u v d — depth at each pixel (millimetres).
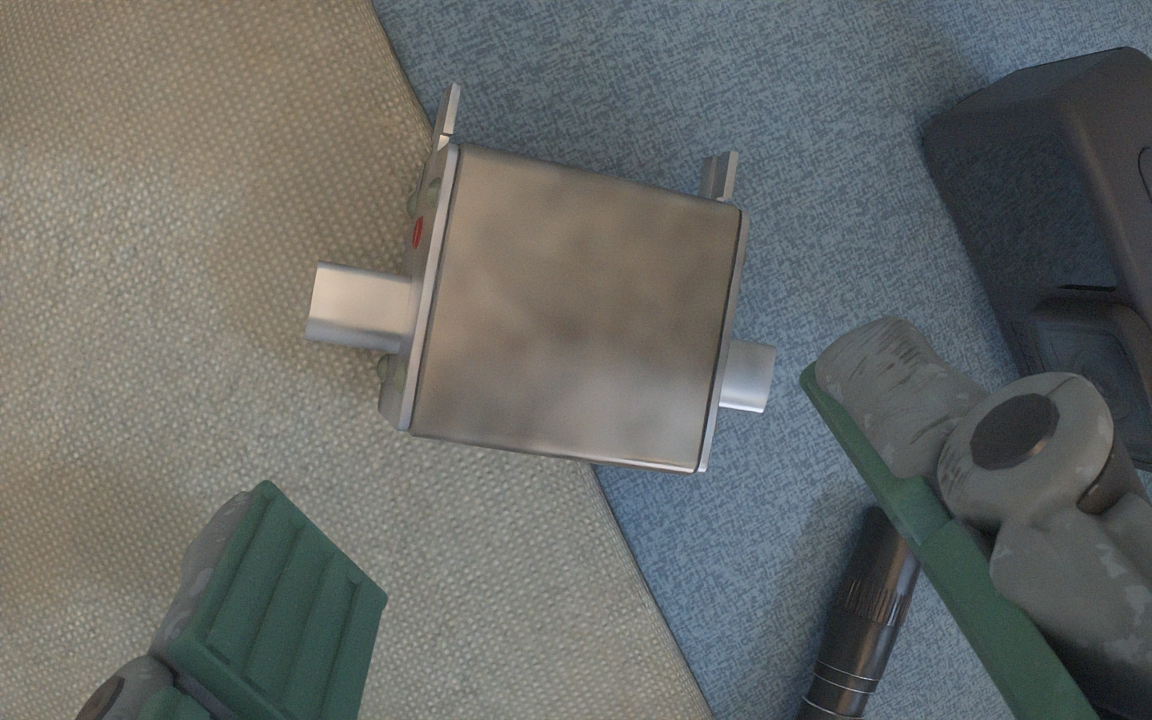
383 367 172
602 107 186
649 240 159
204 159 168
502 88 181
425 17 177
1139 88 154
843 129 197
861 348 99
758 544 200
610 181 157
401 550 182
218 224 170
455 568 185
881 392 92
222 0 164
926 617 211
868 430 89
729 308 164
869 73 197
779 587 202
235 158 170
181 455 172
